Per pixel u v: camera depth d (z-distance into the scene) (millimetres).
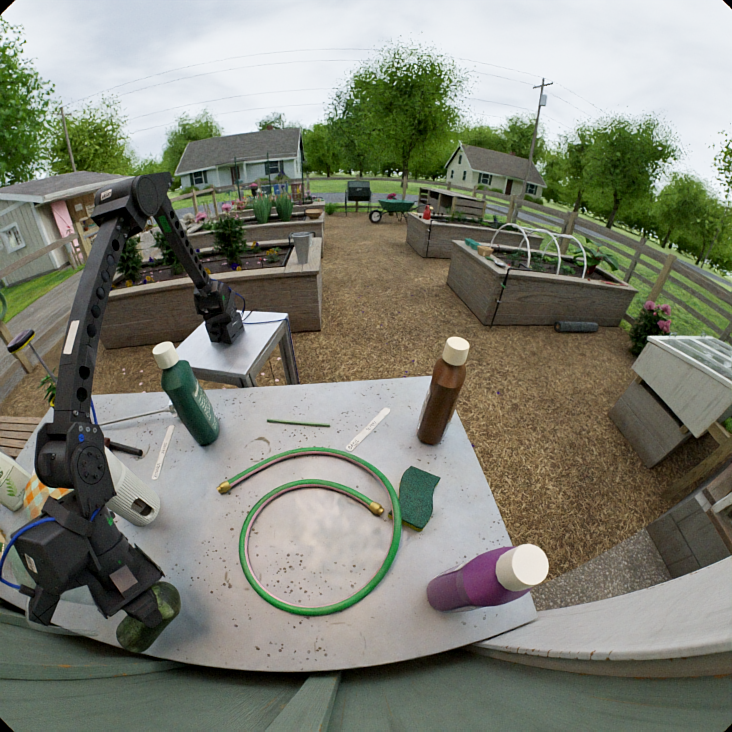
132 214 280
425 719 124
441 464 524
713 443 1385
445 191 6733
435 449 552
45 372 1812
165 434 535
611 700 64
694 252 33122
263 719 133
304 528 415
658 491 1170
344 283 3302
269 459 501
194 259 554
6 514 280
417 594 336
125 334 2084
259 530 404
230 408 613
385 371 2043
